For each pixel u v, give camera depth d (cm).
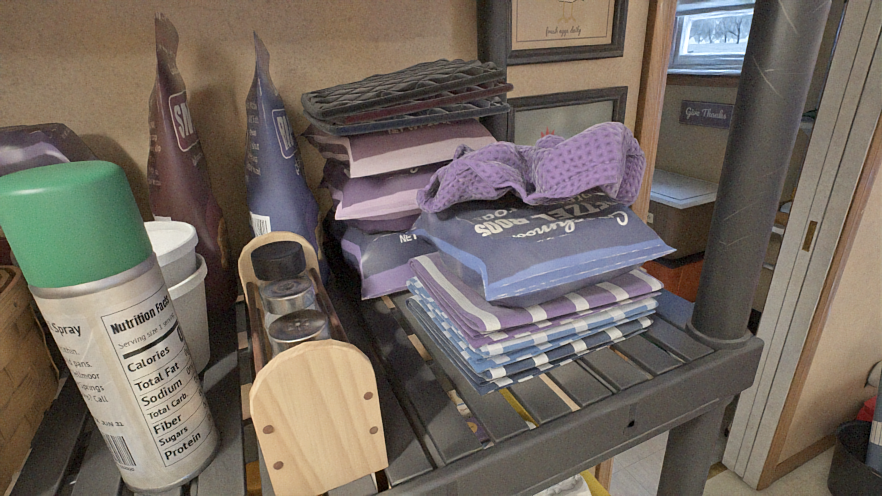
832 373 167.9
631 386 35.1
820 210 135.5
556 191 30.4
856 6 118.0
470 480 29.2
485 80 42.4
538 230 33.5
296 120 60.7
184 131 42.0
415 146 45.4
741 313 37.3
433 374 37.6
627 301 37.9
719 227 35.7
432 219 40.3
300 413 25.0
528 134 75.2
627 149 33.8
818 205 135.7
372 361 39.5
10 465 29.4
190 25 52.4
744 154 32.7
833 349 160.5
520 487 31.8
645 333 41.5
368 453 28.1
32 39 47.4
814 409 173.2
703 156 240.5
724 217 35.1
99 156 53.3
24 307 33.6
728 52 224.2
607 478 125.4
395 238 48.9
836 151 128.6
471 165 32.2
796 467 184.5
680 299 46.0
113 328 24.0
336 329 32.7
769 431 166.3
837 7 175.7
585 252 33.7
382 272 48.2
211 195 45.5
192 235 36.1
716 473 184.7
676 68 249.4
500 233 33.7
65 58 49.0
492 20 60.2
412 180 46.5
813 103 189.9
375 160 43.5
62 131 43.1
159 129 39.5
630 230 35.4
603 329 38.1
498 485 30.6
